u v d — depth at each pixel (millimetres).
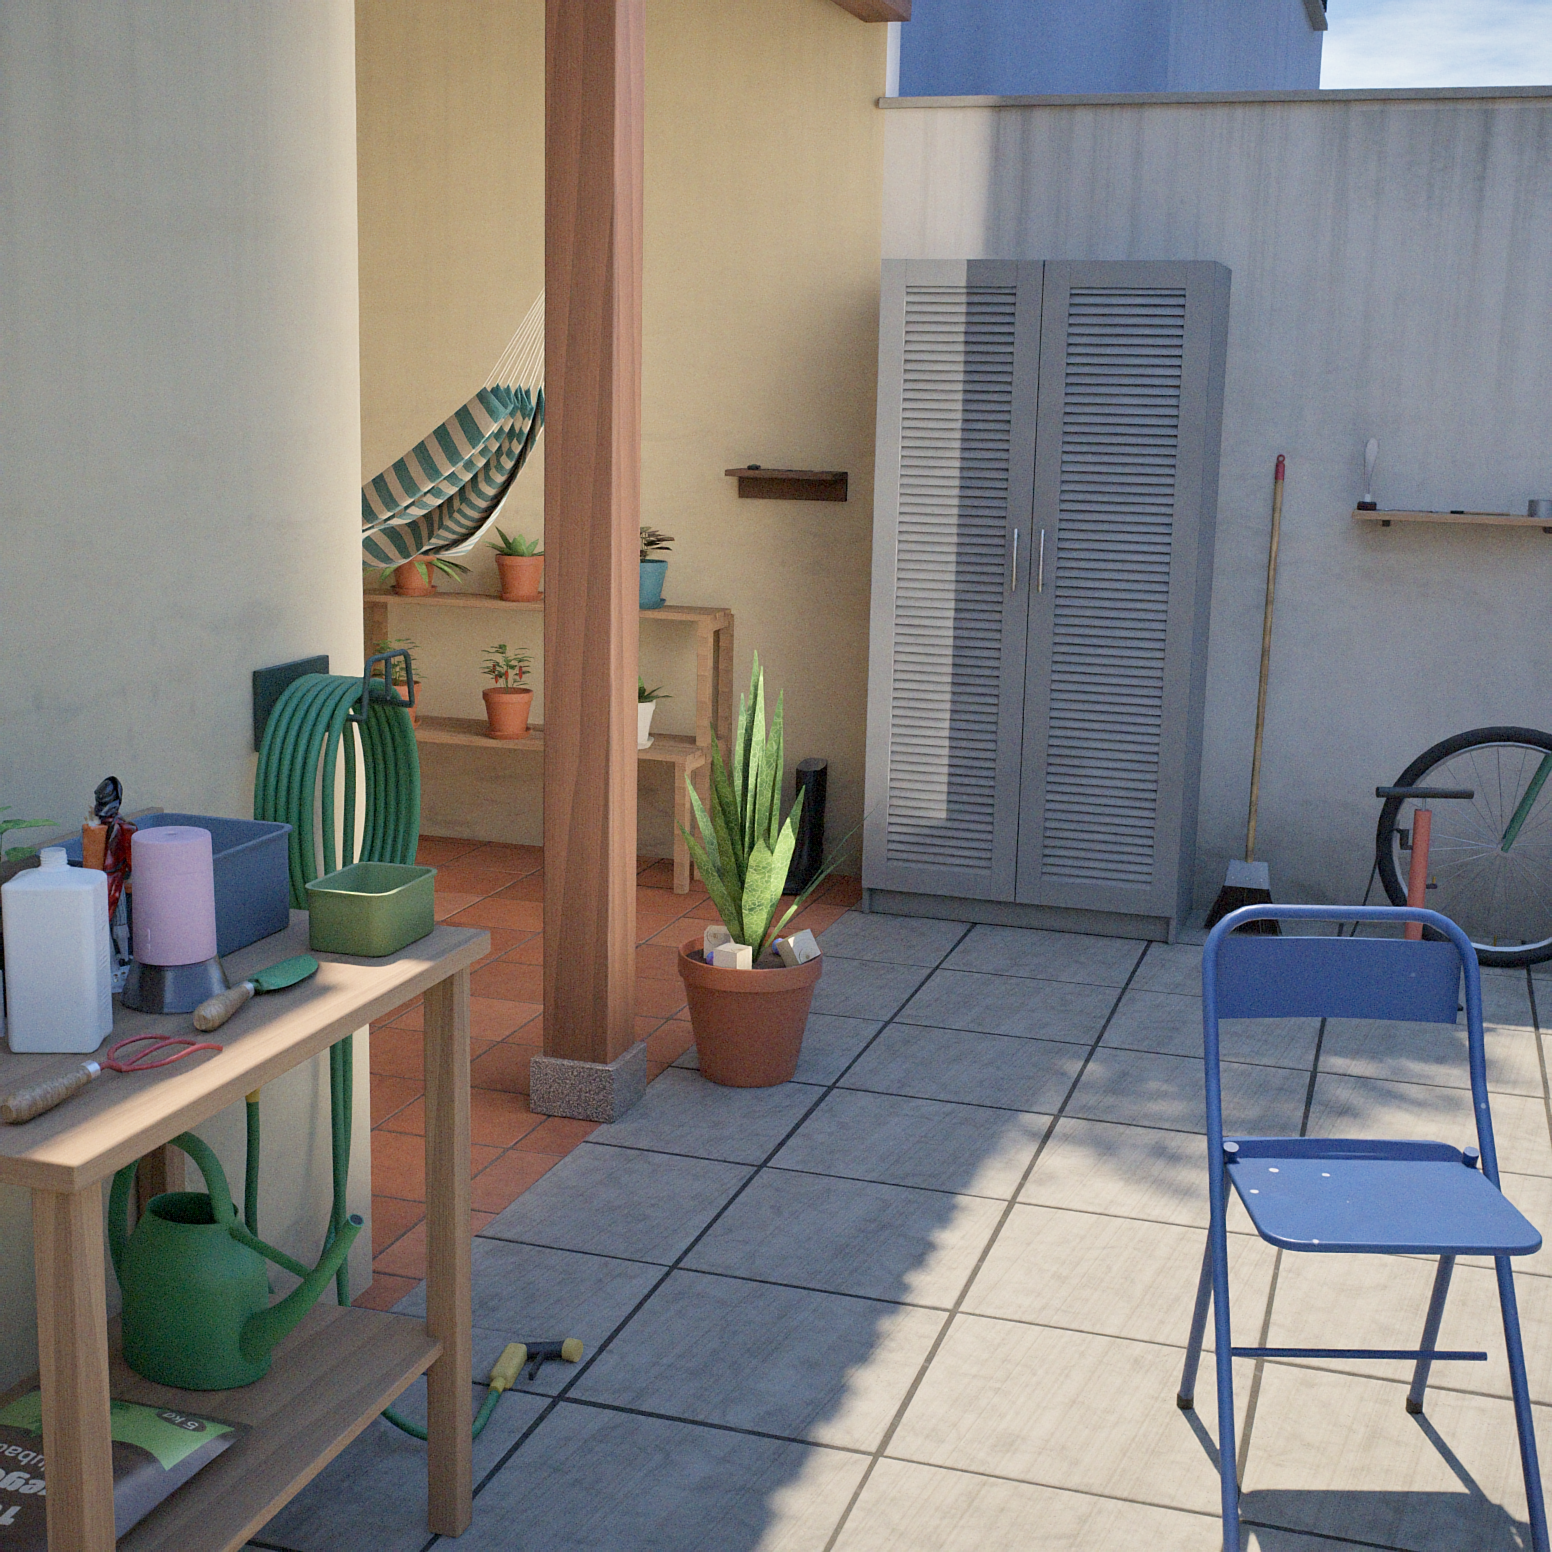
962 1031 4944
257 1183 2931
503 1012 5009
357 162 6558
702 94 6184
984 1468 2954
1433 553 5776
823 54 6054
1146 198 5848
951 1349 3317
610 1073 4256
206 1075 2080
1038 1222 3829
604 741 4155
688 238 6272
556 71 3947
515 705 6290
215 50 2783
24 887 2099
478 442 4625
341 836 3280
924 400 5693
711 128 6193
